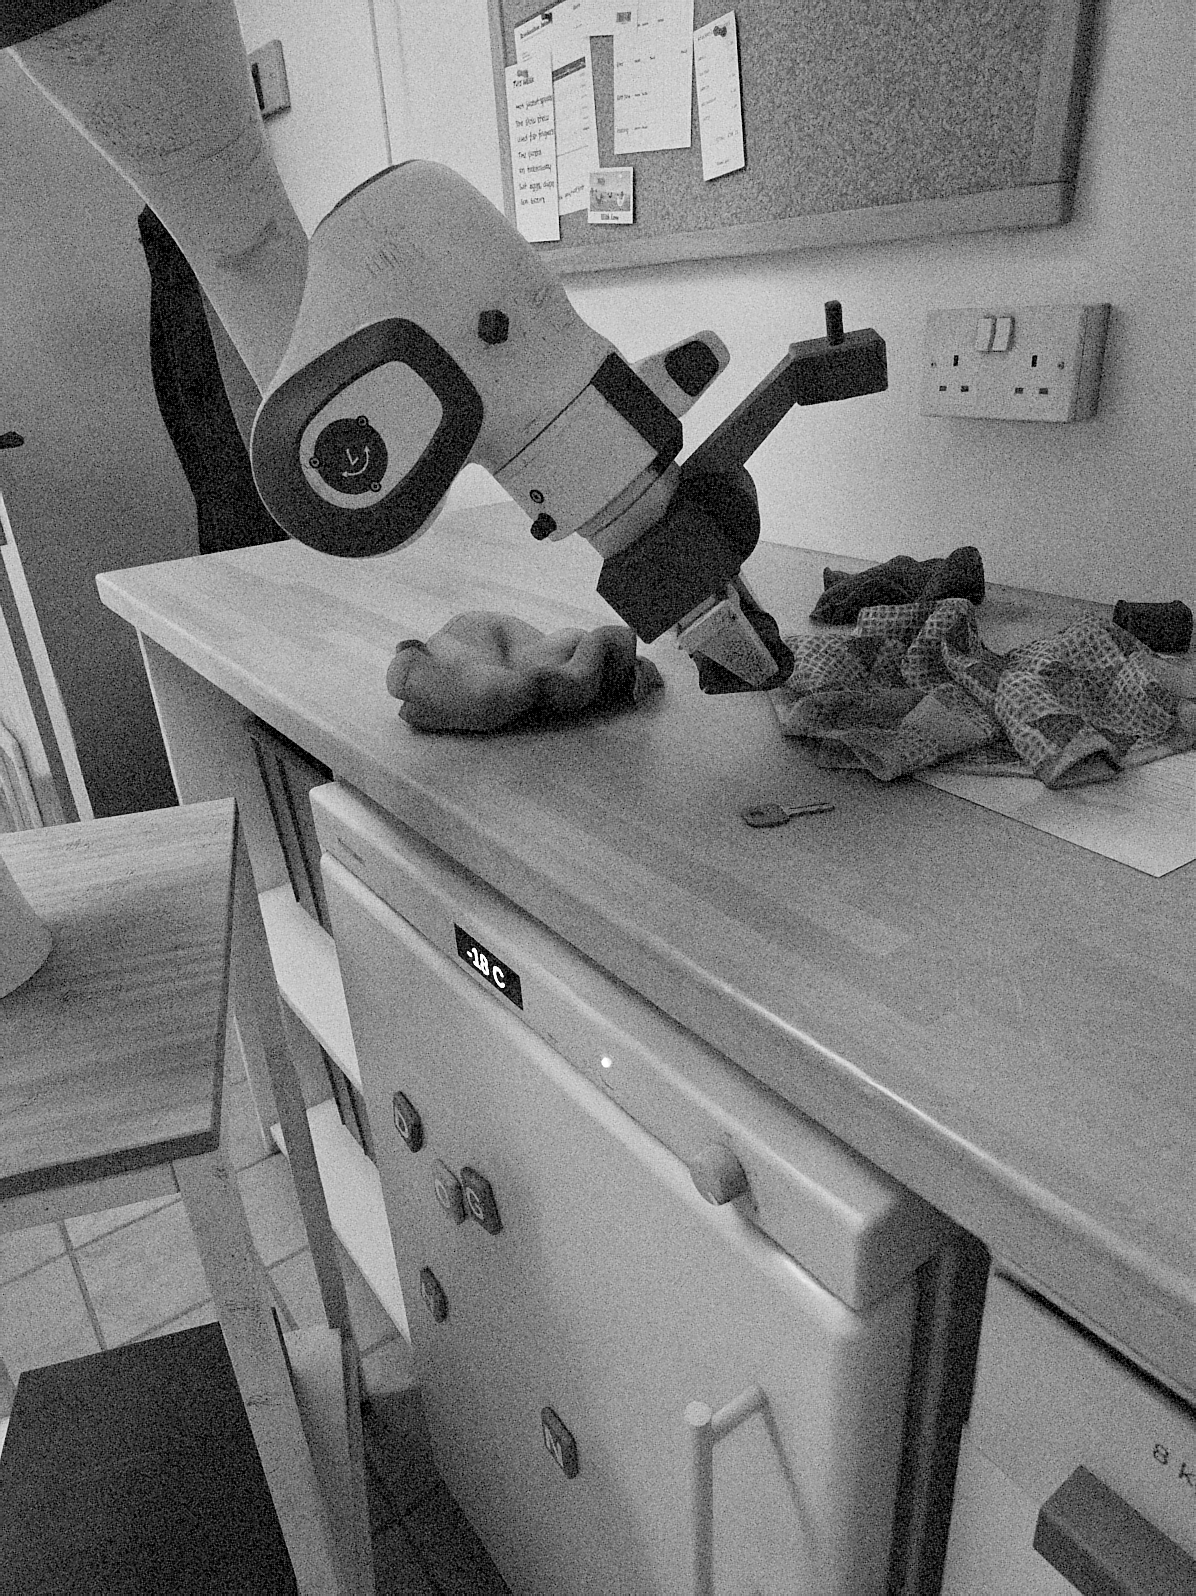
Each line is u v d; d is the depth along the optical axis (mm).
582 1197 600
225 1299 599
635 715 727
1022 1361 402
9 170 2135
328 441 474
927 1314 477
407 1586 1081
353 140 1688
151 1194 560
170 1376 1030
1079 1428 388
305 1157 1083
